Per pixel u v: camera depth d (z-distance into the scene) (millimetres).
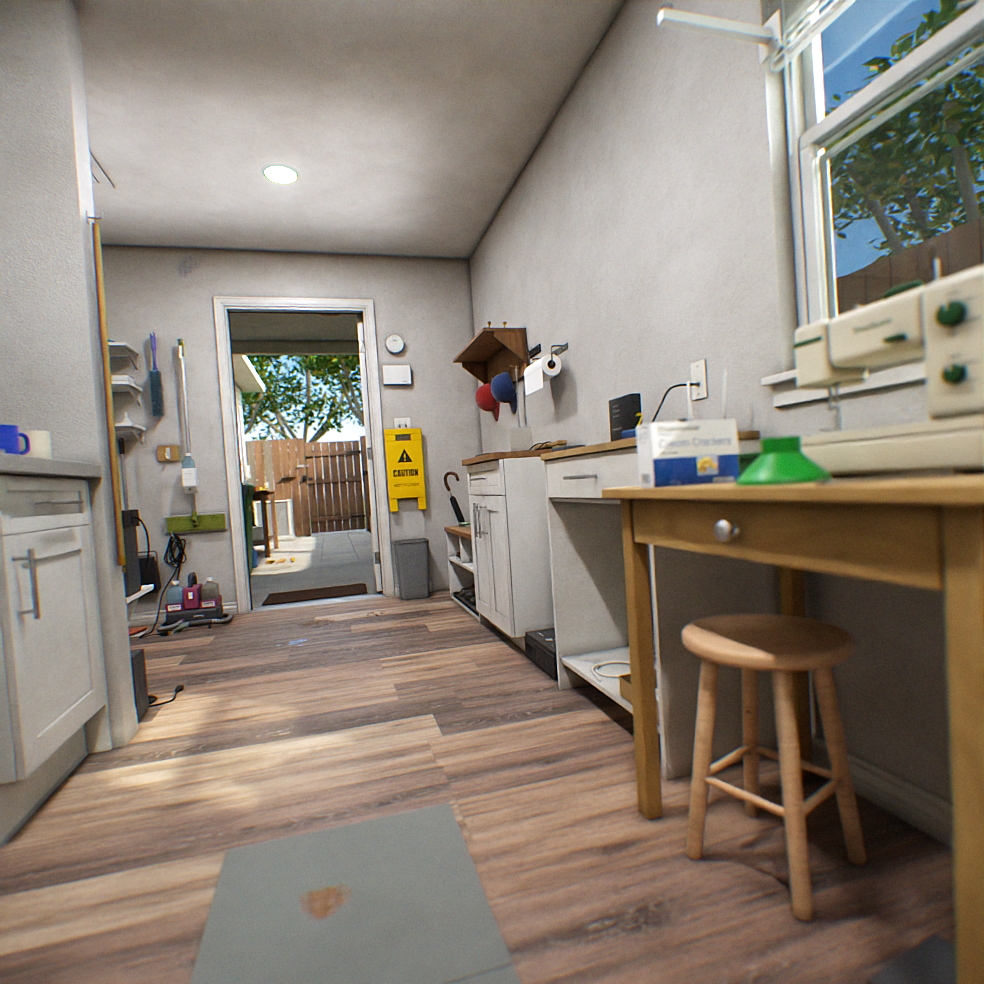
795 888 959
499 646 2682
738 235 1558
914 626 1158
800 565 800
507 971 889
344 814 1366
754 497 830
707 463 1111
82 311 1793
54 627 1531
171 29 1990
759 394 1528
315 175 2989
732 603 1470
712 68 1604
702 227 1699
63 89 1771
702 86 1650
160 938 1007
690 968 877
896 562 661
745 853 1131
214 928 1018
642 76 1935
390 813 1358
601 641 2121
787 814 974
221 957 951
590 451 1678
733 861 1110
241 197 3155
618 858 1144
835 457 919
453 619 3281
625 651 2092
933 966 797
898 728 1207
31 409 1759
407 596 3928
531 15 2042
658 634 1412
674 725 1427
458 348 4236
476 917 1006
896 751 1215
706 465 1110
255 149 2726
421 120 2597
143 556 3557
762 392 1517
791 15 1362
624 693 1643
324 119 2542
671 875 1084
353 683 2300
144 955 971
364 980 889
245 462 10048
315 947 961
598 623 2117
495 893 1069
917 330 817
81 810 1456
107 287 3612
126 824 1380
